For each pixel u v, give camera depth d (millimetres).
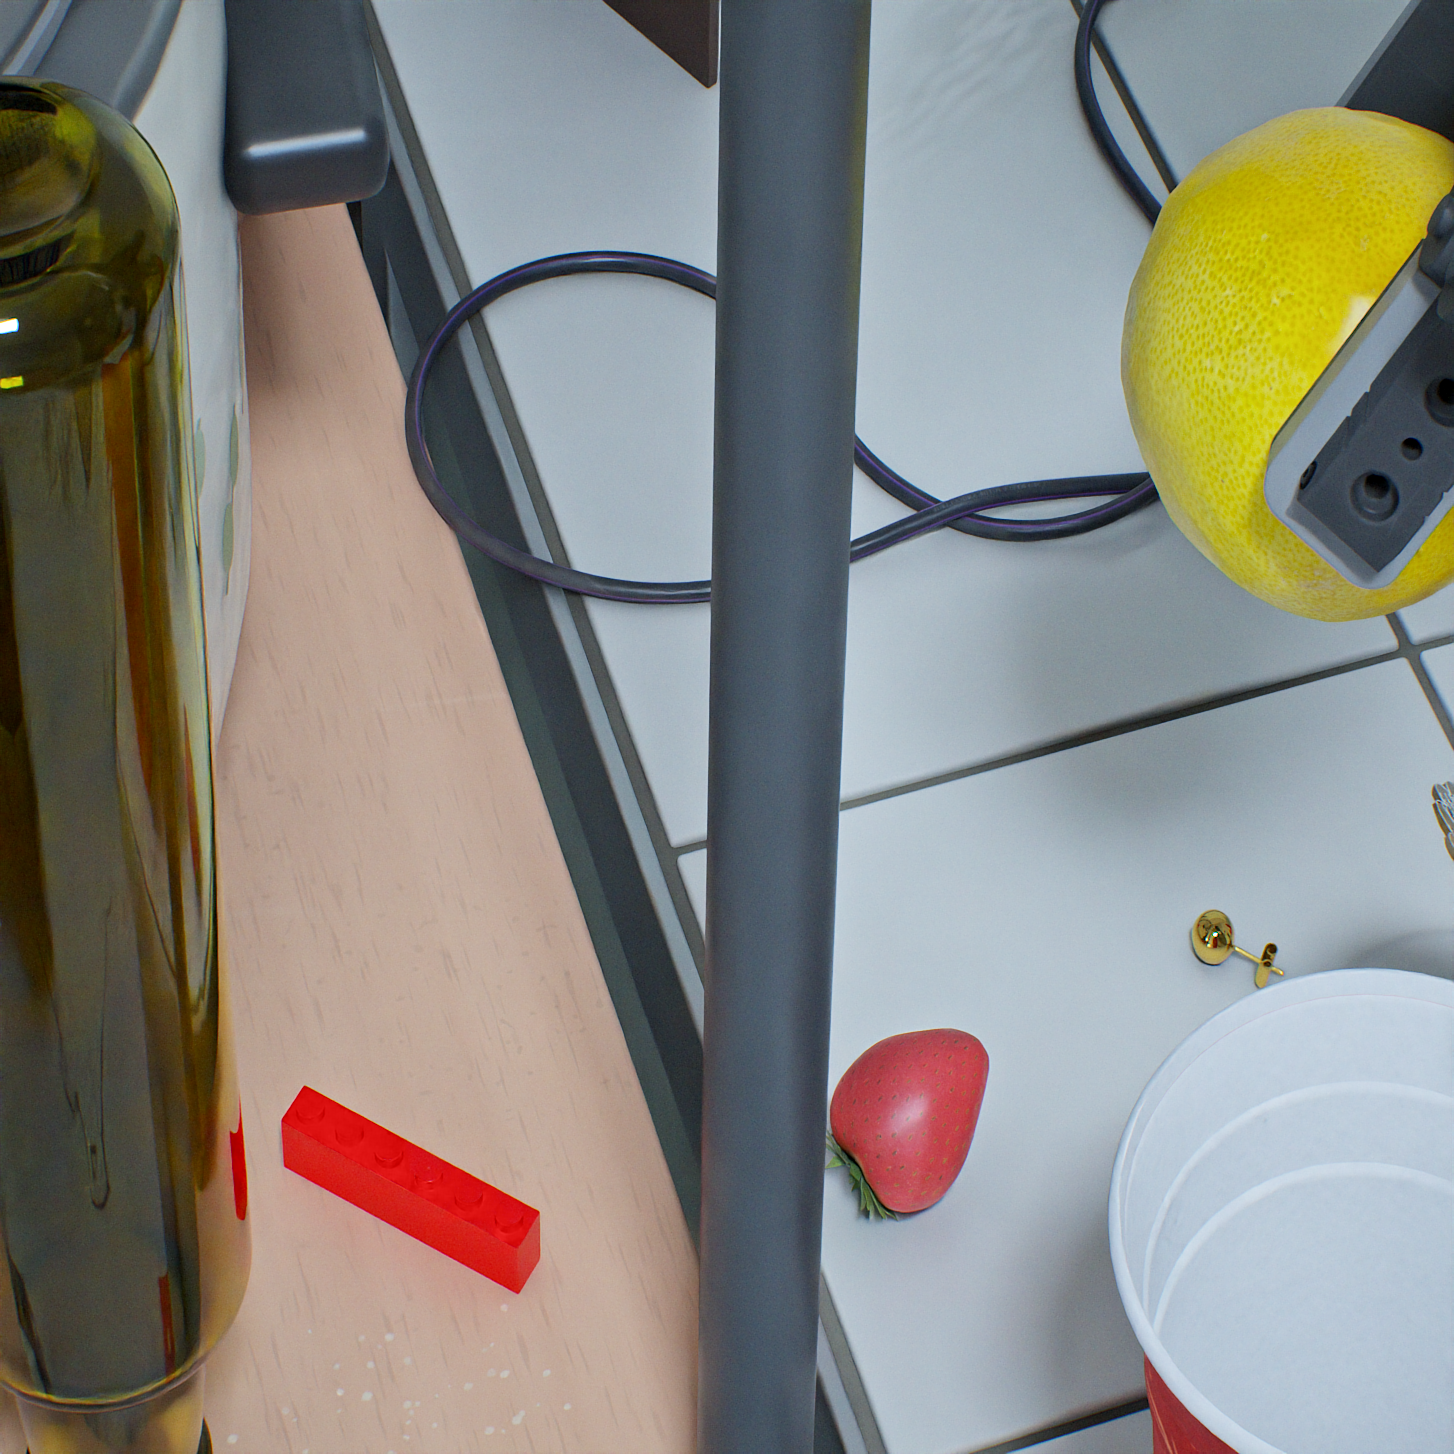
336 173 716
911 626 840
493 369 885
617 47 947
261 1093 766
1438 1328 661
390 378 880
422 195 915
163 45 678
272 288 896
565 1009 780
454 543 852
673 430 873
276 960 785
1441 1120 643
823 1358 733
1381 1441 678
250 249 904
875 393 880
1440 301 548
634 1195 754
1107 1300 742
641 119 932
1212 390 600
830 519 577
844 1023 779
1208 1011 782
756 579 581
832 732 601
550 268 897
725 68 541
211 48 705
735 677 593
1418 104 640
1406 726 827
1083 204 918
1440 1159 646
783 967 621
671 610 842
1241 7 960
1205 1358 657
